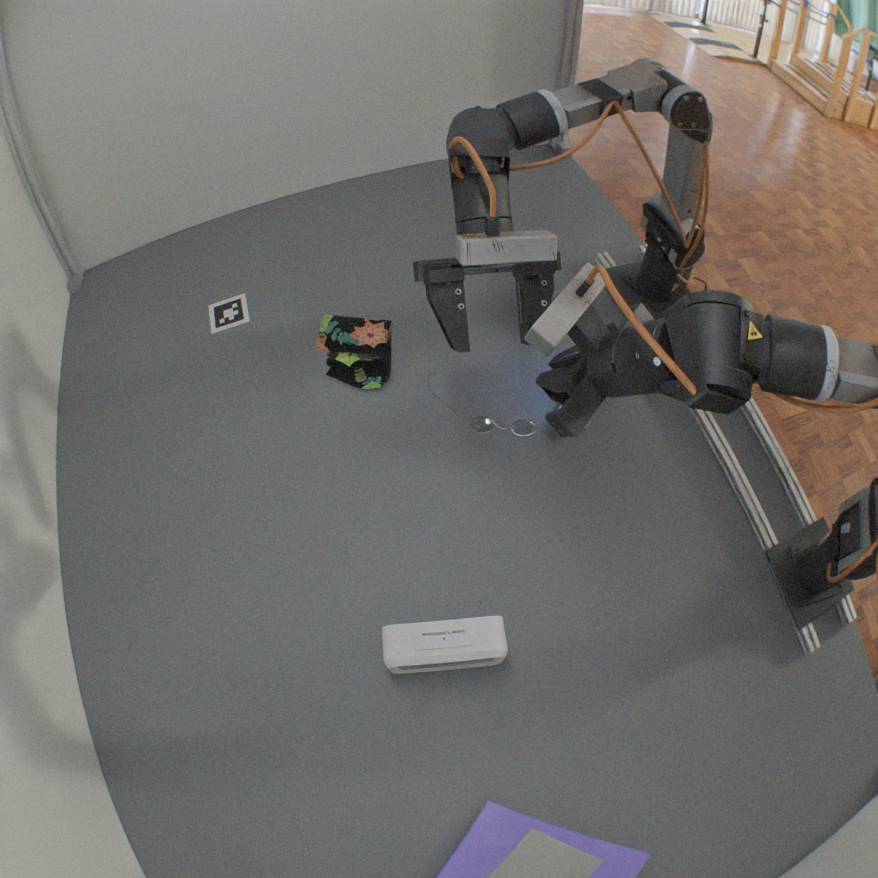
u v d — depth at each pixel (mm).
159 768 585
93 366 898
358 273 983
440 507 779
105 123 770
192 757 600
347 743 625
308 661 676
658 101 558
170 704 634
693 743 612
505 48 943
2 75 508
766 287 2234
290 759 611
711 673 659
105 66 666
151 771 581
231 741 617
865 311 2211
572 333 503
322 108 952
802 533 722
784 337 368
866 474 1790
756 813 544
